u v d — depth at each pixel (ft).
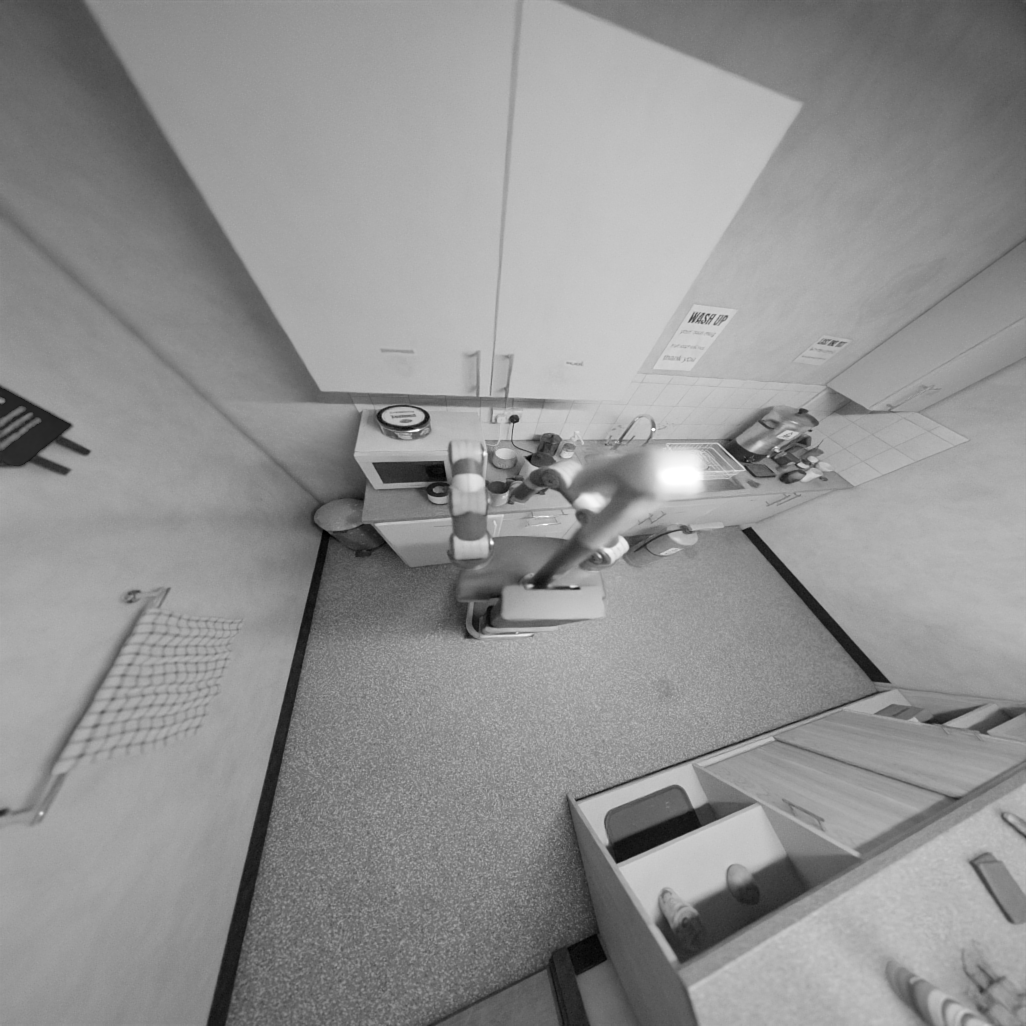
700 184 1.805
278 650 4.221
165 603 2.723
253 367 3.226
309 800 3.797
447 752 4.316
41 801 1.684
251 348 3.038
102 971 2.007
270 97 1.290
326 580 5.684
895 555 5.565
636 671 5.485
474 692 4.861
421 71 1.294
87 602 2.165
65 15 1.444
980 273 3.662
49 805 1.695
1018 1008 1.851
